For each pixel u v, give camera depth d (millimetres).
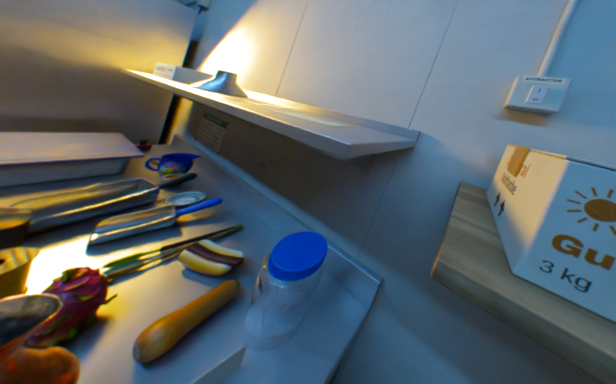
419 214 407
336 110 556
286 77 691
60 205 488
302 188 582
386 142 278
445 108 409
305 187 577
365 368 421
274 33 765
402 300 402
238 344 310
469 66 397
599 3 313
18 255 306
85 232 446
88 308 288
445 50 425
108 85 904
